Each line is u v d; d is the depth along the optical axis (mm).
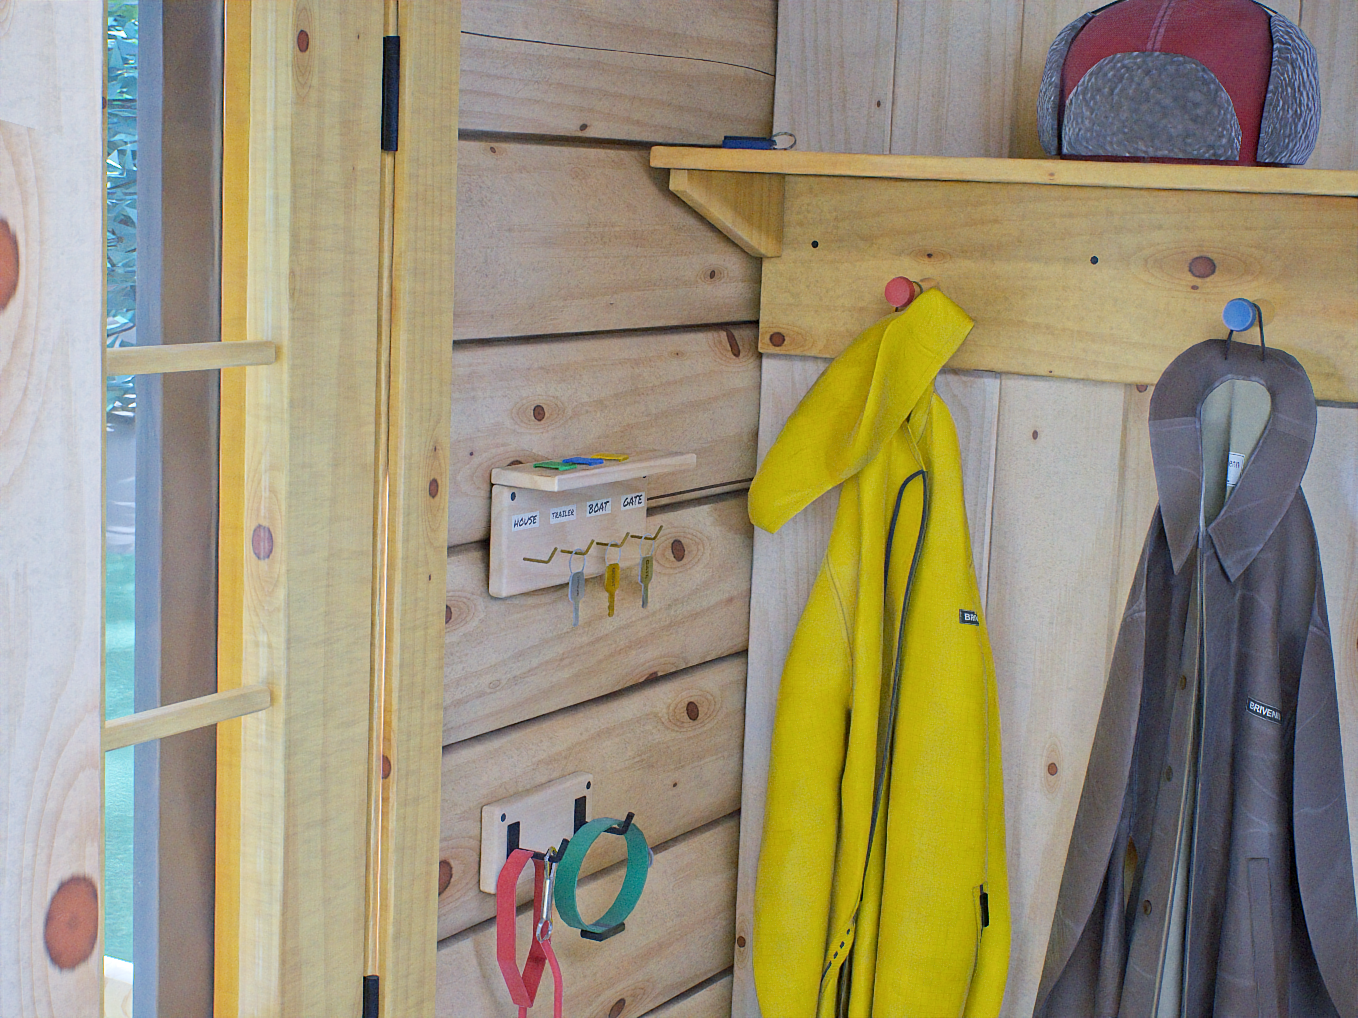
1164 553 2144
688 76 2226
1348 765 2139
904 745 2260
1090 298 2194
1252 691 2094
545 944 2056
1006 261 2233
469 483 1988
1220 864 2161
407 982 1957
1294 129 1926
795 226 2346
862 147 2323
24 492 714
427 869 1964
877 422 2182
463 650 2006
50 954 746
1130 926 2209
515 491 2008
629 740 2279
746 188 2277
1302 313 2093
